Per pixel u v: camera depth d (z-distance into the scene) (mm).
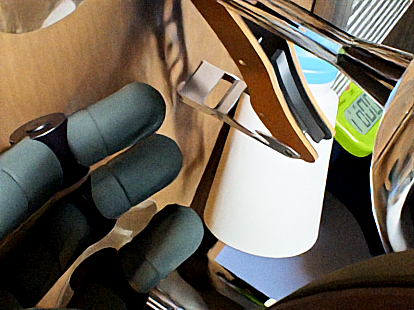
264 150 383
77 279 193
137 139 184
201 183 438
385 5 490
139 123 181
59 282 334
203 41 323
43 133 173
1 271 170
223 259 1258
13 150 169
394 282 60
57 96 244
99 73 260
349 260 1215
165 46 293
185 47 310
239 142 392
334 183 1366
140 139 185
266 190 390
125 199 193
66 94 248
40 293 176
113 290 190
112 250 196
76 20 229
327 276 67
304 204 397
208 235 523
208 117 384
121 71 273
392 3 508
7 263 172
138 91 182
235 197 398
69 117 179
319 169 394
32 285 173
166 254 194
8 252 174
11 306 159
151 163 194
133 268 192
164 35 287
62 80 241
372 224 1300
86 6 229
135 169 193
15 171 165
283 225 397
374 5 459
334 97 391
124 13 251
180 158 199
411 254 64
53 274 179
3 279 169
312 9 436
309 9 431
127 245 195
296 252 408
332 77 379
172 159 196
